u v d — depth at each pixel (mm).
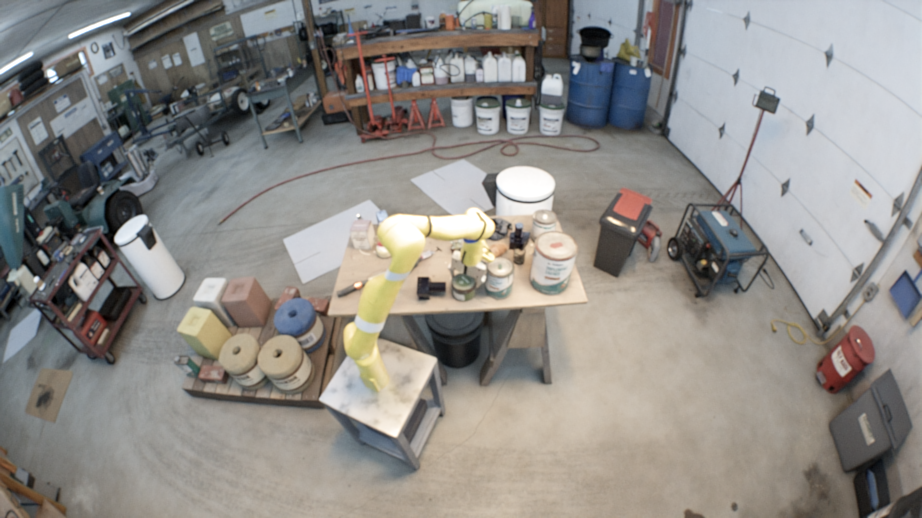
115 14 5077
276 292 2456
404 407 1193
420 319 2186
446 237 952
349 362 1347
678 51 3138
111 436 1546
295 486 1453
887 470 586
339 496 1421
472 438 1610
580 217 2790
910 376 638
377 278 900
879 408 712
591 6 5308
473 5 3367
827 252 1542
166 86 8146
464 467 1504
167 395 1822
